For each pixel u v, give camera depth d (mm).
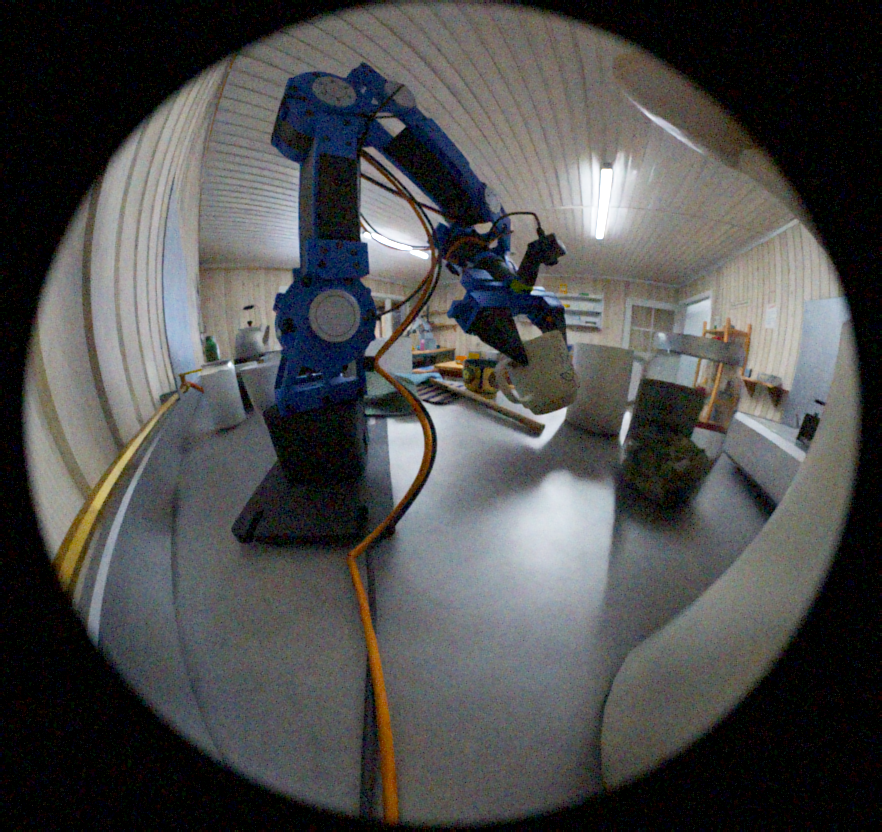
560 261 2634
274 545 109
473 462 221
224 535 104
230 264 1724
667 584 69
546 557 111
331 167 94
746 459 112
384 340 1798
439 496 173
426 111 485
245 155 452
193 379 521
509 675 51
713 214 514
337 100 58
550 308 247
